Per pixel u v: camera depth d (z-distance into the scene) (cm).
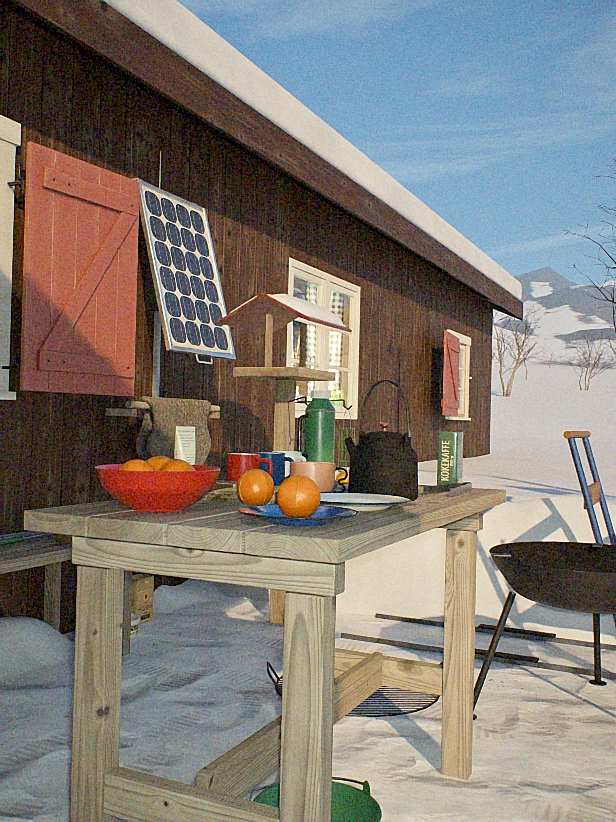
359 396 615.3
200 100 359.4
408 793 196.4
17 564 251.7
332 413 224.8
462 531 206.7
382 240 653.5
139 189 342.7
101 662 142.9
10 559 249.8
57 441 327.1
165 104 388.2
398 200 597.3
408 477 173.7
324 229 553.2
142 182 359.0
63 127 327.1
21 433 309.5
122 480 139.9
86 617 144.5
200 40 360.7
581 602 230.4
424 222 653.6
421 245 643.8
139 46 320.1
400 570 379.3
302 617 126.0
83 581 145.0
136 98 368.4
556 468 745.9
